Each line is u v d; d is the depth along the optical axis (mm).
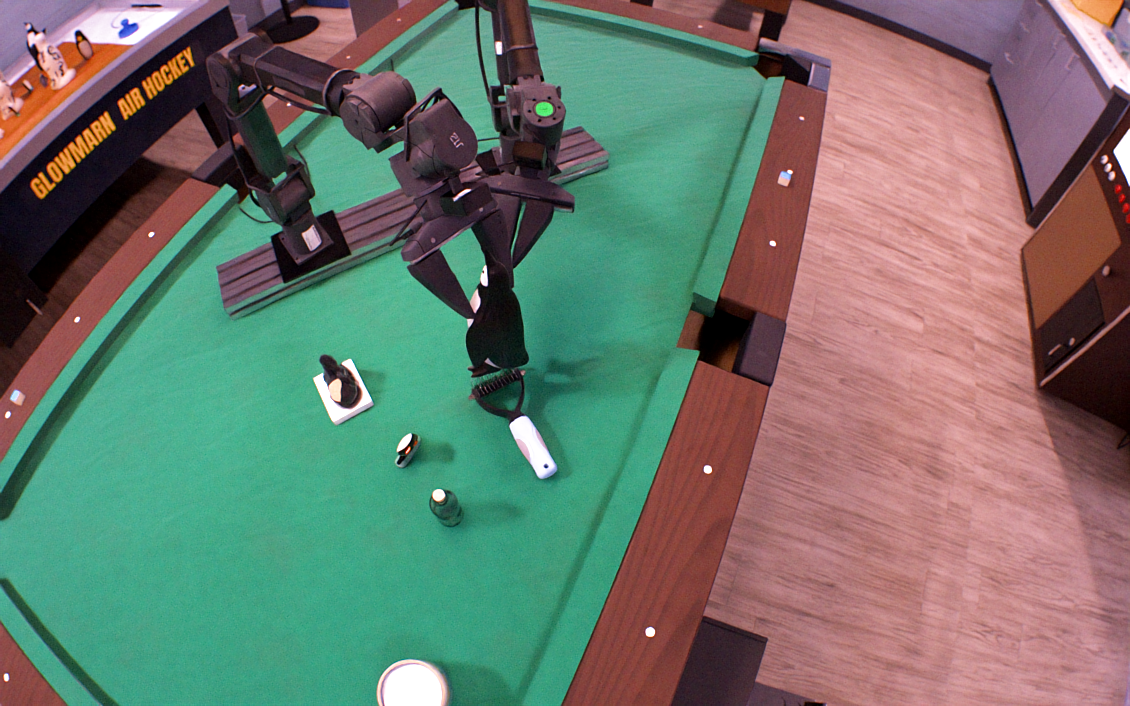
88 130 1420
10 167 1174
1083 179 1745
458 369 910
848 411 1746
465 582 729
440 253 638
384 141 584
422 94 1341
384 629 685
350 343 929
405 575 728
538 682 630
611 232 1089
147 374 873
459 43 1495
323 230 1002
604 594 692
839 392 1784
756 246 1034
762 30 2320
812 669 1310
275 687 626
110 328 881
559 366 921
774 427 1708
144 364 884
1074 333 1634
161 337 918
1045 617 1341
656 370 924
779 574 1457
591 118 1297
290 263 962
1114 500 1552
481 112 1298
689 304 1001
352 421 851
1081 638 1285
